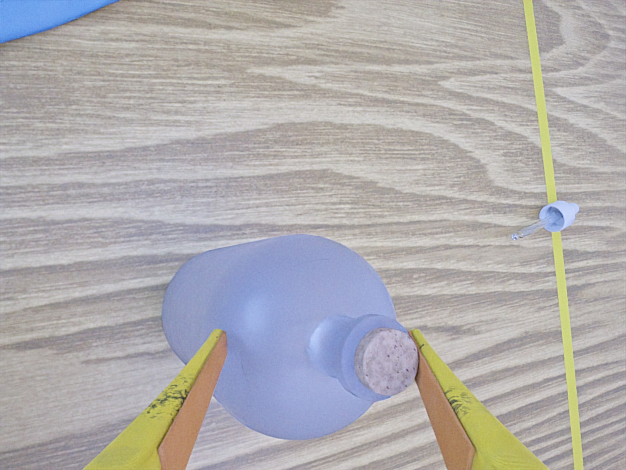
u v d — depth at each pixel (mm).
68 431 270
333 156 354
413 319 376
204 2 319
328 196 350
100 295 282
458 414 106
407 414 368
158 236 298
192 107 312
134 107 296
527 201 438
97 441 276
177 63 309
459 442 99
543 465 86
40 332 267
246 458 313
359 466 348
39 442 263
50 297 270
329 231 349
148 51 302
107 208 286
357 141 364
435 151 395
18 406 260
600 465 462
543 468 85
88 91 285
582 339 460
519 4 451
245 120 327
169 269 299
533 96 451
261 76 334
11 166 266
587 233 472
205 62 317
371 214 365
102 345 280
